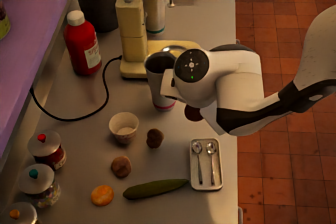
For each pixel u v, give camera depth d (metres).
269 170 2.267
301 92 0.768
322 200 2.137
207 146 1.250
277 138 2.402
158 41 1.534
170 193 1.167
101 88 1.441
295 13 3.139
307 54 0.752
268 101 0.817
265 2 3.243
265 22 3.085
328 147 2.346
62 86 1.455
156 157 1.246
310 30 0.750
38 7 0.850
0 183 1.125
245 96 0.859
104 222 1.119
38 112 1.356
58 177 1.216
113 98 1.408
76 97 1.419
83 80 1.470
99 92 1.429
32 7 0.851
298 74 0.770
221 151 1.250
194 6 1.720
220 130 1.049
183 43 1.521
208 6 1.716
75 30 1.366
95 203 1.147
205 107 1.043
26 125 1.271
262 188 2.198
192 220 1.111
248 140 2.402
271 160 2.307
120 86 1.443
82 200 1.164
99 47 1.580
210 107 1.041
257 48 2.904
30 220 1.029
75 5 1.673
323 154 2.317
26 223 1.024
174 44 1.519
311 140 2.382
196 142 1.261
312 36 0.744
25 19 0.826
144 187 1.138
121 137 1.249
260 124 0.858
